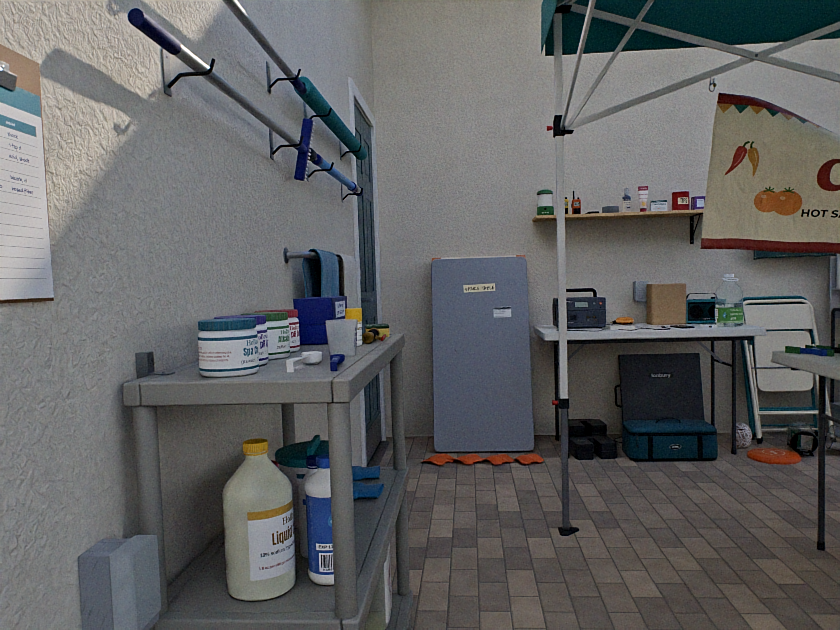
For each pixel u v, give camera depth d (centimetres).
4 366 83.6
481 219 433.4
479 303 414.0
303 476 146.5
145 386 107.2
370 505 162.9
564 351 265.9
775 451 370.4
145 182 121.6
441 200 434.6
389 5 429.1
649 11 260.9
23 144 87.3
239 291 169.9
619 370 429.6
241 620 108.8
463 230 434.8
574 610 206.9
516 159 429.3
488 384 404.2
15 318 85.8
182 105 138.4
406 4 428.2
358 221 363.6
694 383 422.2
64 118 97.4
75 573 97.3
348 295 268.7
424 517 292.4
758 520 277.0
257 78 189.3
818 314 421.3
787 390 406.6
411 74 430.8
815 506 291.3
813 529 265.6
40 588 89.4
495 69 426.6
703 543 255.1
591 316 390.8
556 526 277.1
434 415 403.4
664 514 287.2
